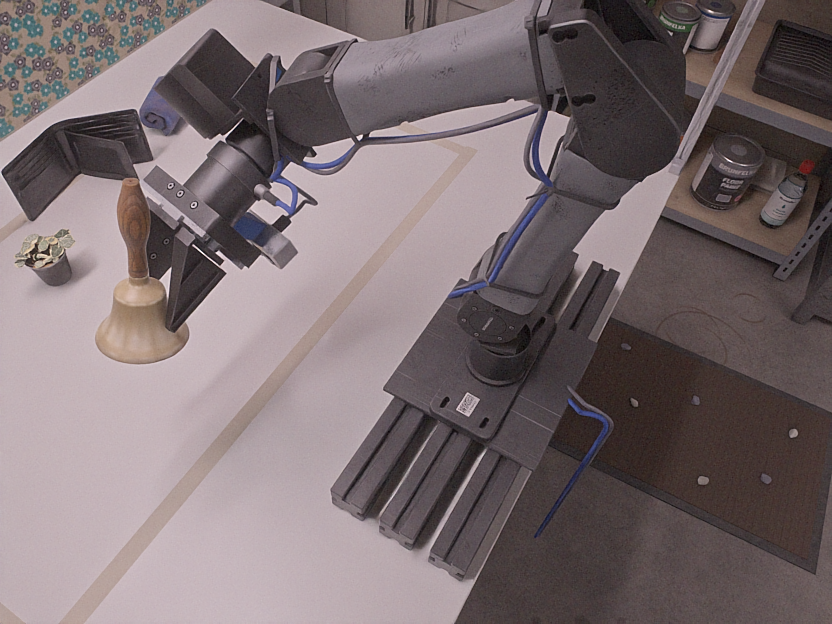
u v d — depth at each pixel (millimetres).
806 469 1684
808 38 1844
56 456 715
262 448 733
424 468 685
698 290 2028
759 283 2056
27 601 628
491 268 577
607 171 448
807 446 1722
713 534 1582
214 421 749
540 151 1047
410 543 652
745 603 1490
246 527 681
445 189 986
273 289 863
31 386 764
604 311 866
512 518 1585
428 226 941
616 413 1756
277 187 973
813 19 1907
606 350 1873
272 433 744
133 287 566
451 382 728
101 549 660
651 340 1904
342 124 515
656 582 1510
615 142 428
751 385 1825
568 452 1687
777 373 1862
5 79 970
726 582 1516
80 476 704
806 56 1807
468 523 660
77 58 1063
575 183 481
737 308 1993
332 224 935
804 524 1597
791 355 1900
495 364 699
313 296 859
